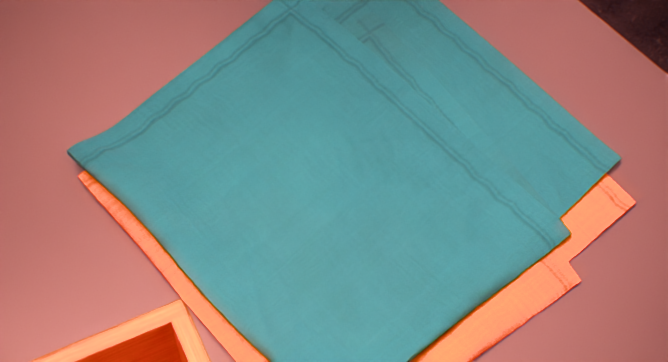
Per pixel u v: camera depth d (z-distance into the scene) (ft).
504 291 1.899
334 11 2.097
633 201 1.971
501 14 2.118
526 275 1.911
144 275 1.912
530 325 1.894
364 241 1.913
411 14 2.097
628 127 2.036
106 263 1.918
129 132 1.994
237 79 2.032
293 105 2.006
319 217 1.927
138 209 1.891
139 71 2.057
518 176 1.972
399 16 2.094
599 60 2.086
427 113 2.006
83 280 1.906
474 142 1.993
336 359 1.825
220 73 2.042
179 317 1.616
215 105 2.008
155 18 2.099
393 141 1.983
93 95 2.036
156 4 2.110
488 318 1.878
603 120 2.040
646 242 1.954
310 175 1.956
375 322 1.860
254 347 1.848
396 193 1.947
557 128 2.016
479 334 1.865
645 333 1.893
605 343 1.885
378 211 1.933
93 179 1.951
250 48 2.063
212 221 1.918
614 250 1.947
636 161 2.011
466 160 1.973
